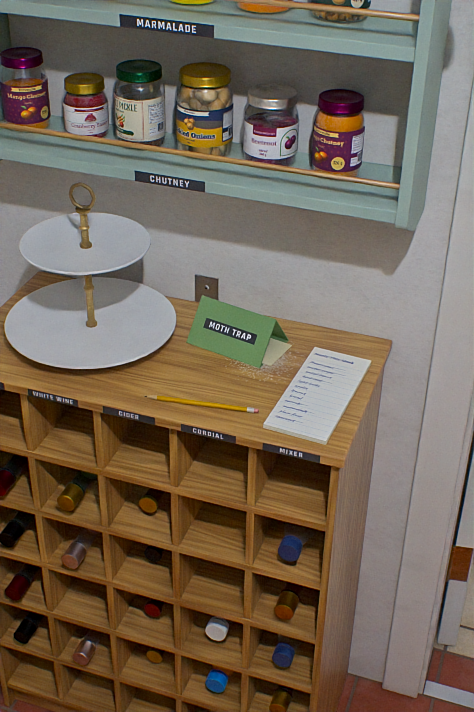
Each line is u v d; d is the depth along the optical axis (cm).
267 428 136.8
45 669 191.5
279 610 153.5
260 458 141.4
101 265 141.4
